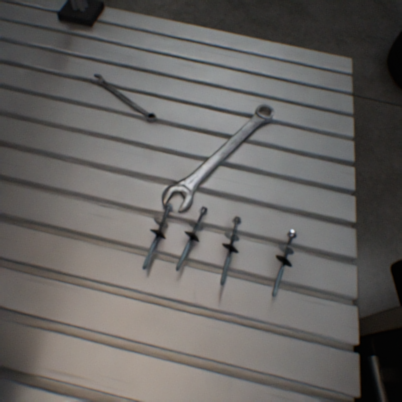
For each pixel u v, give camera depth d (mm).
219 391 298
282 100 498
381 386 461
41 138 421
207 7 1814
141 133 439
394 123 1484
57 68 487
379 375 468
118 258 352
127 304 329
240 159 431
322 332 331
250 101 485
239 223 379
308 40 1739
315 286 354
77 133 445
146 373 301
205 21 1748
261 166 428
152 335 317
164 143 433
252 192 407
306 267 364
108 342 322
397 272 569
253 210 394
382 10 1942
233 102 481
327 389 307
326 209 403
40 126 431
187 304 341
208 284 346
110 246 370
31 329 311
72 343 308
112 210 379
